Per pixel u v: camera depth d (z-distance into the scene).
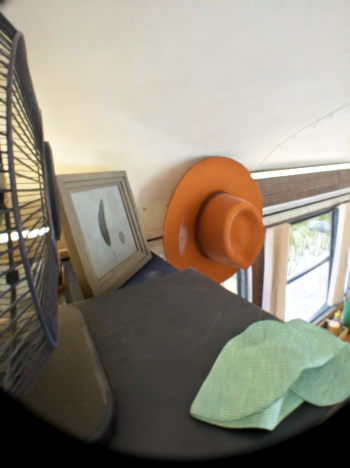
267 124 0.569
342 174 1.170
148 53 0.260
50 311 0.123
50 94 0.287
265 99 0.440
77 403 0.143
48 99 0.295
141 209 0.650
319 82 0.404
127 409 0.157
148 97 0.351
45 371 0.172
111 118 0.381
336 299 1.242
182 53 0.272
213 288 0.337
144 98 0.351
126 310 0.297
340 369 0.166
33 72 0.242
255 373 0.163
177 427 0.141
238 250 0.595
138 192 0.632
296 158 0.902
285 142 0.729
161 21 0.217
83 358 0.189
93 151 0.461
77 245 0.337
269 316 0.260
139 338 0.241
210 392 0.160
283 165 0.902
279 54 0.304
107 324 0.268
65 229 0.339
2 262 0.481
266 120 0.544
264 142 0.682
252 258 0.595
